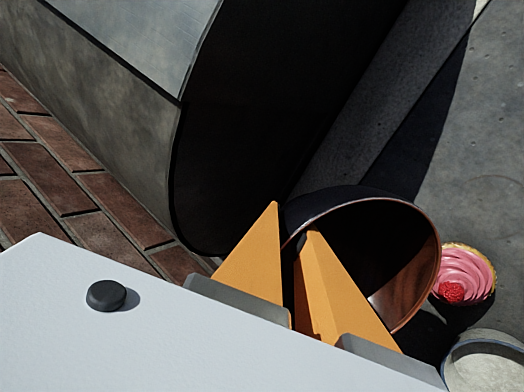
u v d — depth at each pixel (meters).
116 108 0.242
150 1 0.182
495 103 0.306
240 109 0.246
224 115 0.235
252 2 0.175
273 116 0.292
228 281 0.090
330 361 0.060
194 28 0.168
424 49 0.330
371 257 0.237
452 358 0.350
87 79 0.255
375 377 0.062
